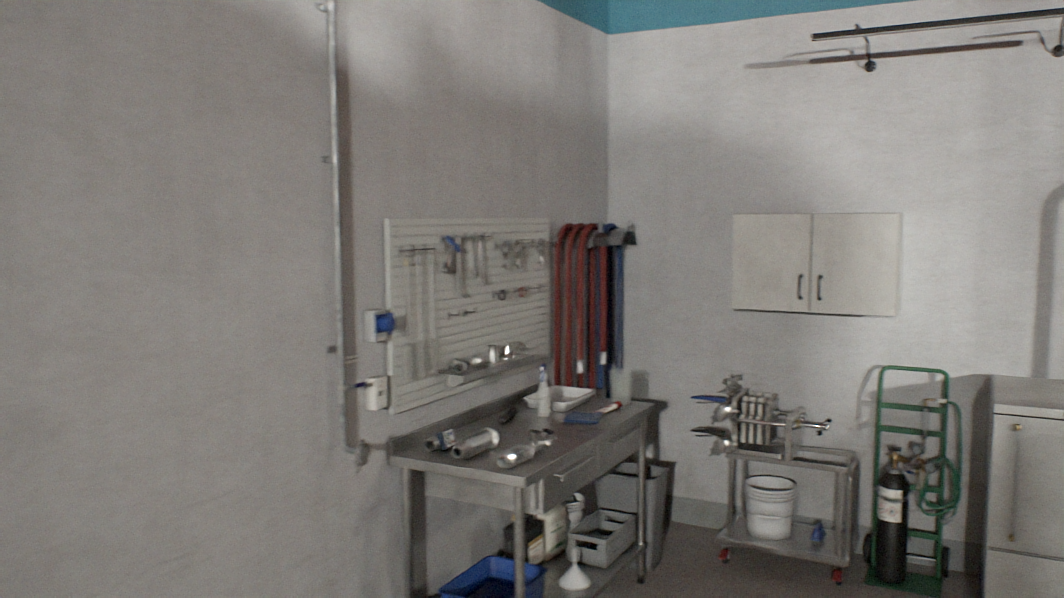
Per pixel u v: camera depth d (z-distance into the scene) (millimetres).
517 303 3948
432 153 3337
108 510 2145
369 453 2865
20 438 1939
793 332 4490
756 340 4589
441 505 3504
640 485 4031
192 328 2351
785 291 4196
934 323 4161
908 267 4193
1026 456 3319
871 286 4003
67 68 1999
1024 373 3995
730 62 4518
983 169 3999
